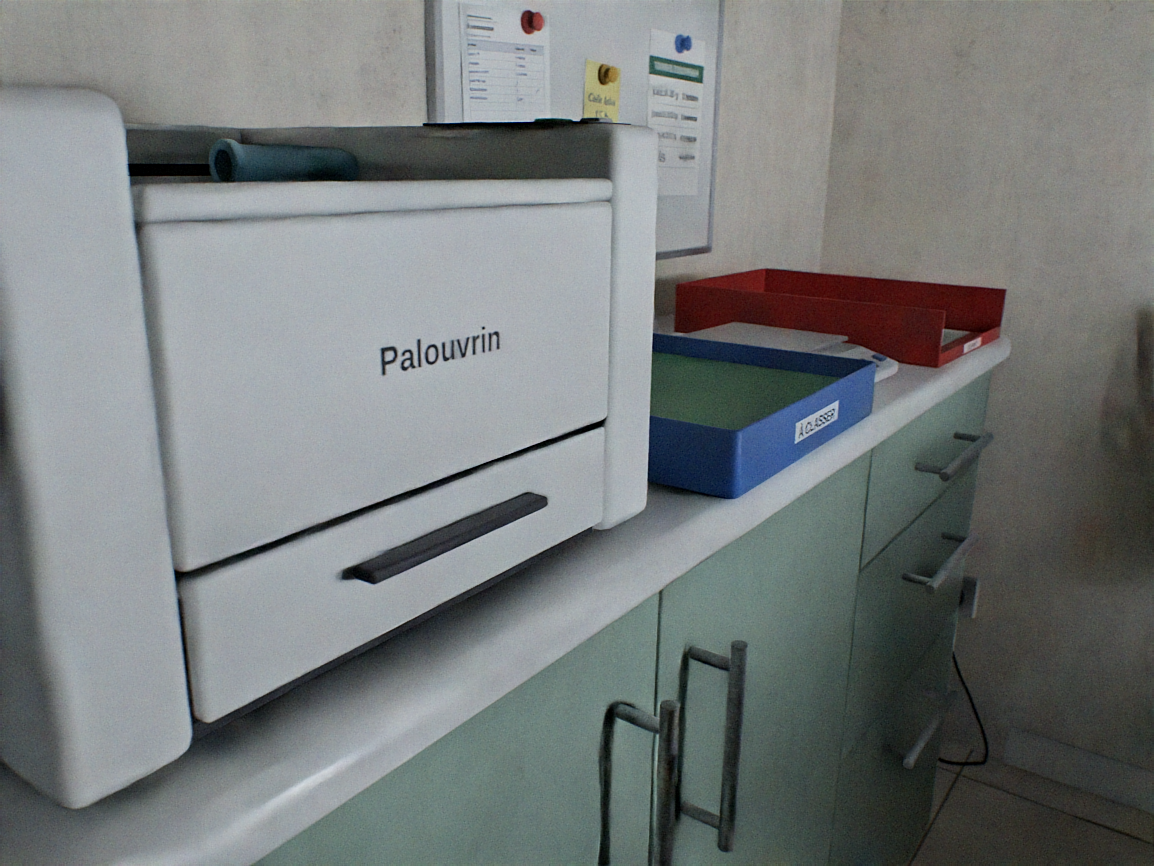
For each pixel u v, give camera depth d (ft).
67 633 1.000
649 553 1.849
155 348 1.032
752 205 5.188
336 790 1.228
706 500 2.121
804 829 3.159
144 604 1.067
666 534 1.928
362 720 1.284
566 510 1.729
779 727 2.780
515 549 1.622
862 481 3.017
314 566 1.262
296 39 2.687
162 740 1.117
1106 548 5.494
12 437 0.928
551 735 1.759
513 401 1.547
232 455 1.128
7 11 2.084
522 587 1.679
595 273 1.673
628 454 1.873
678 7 4.192
